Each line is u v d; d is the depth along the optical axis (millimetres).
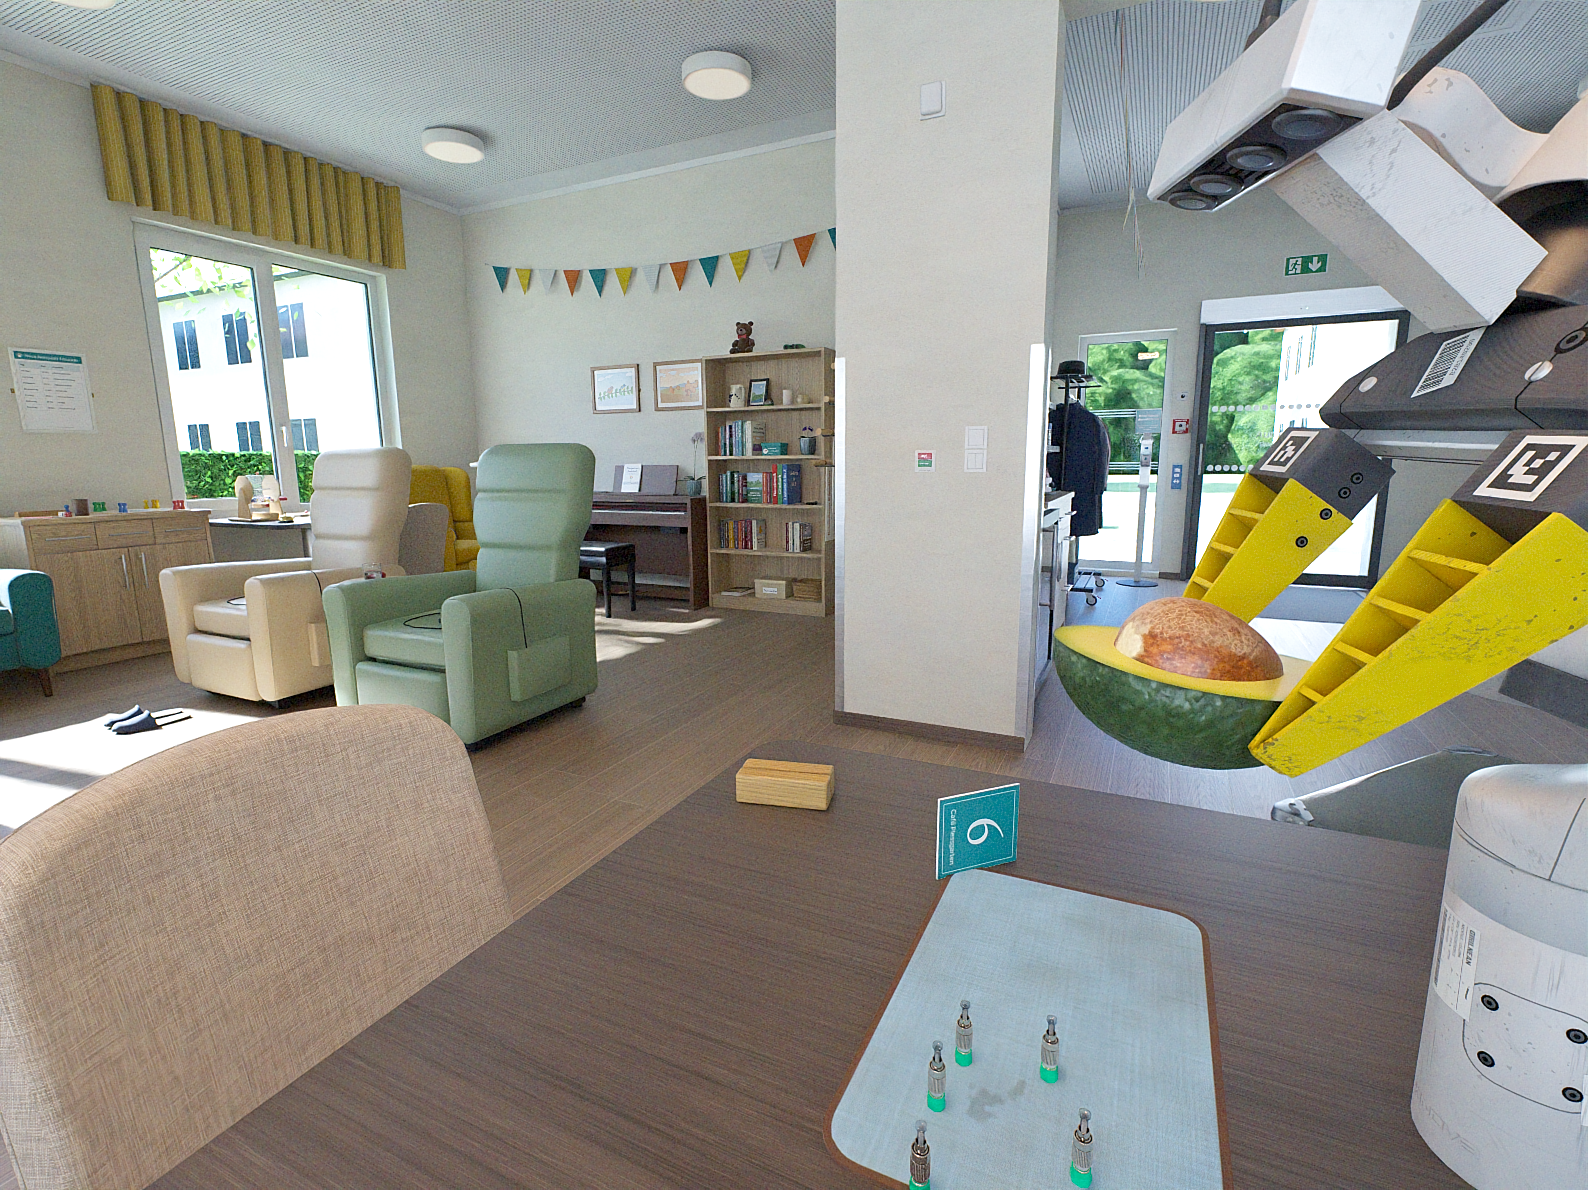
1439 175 207
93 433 4454
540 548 3359
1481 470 197
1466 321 222
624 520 5795
